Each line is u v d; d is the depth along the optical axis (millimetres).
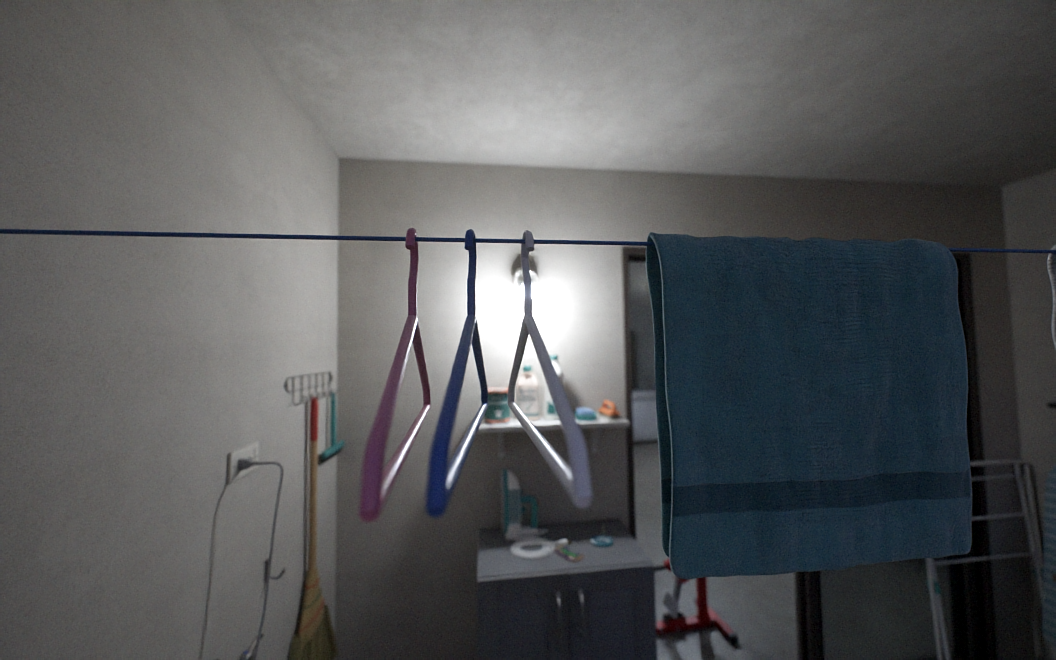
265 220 1146
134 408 715
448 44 1101
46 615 570
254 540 1076
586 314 1831
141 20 738
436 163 1776
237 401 1009
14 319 535
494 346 1770
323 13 994
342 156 1715
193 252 863
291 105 1307
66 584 597
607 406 1823
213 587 915
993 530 2053
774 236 1974
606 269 1854
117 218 686
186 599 833
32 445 554
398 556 1675
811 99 1373
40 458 564
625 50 1134
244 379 1039
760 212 1970
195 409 864
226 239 973
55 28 589
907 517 440
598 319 1837
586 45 1113
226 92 978
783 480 422
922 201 2095
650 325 8310
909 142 1676
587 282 1839
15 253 536
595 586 1367
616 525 1714
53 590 579
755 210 1967
